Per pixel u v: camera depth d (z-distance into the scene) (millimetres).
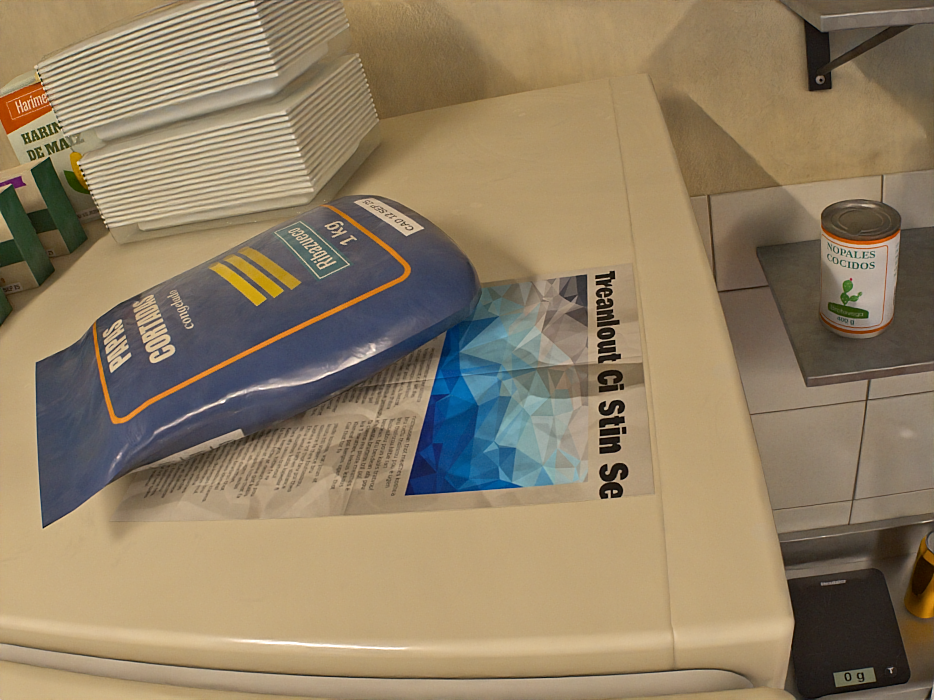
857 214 640
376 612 249
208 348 333
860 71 703
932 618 981
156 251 592
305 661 248
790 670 993
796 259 794
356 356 332
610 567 242
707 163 792
